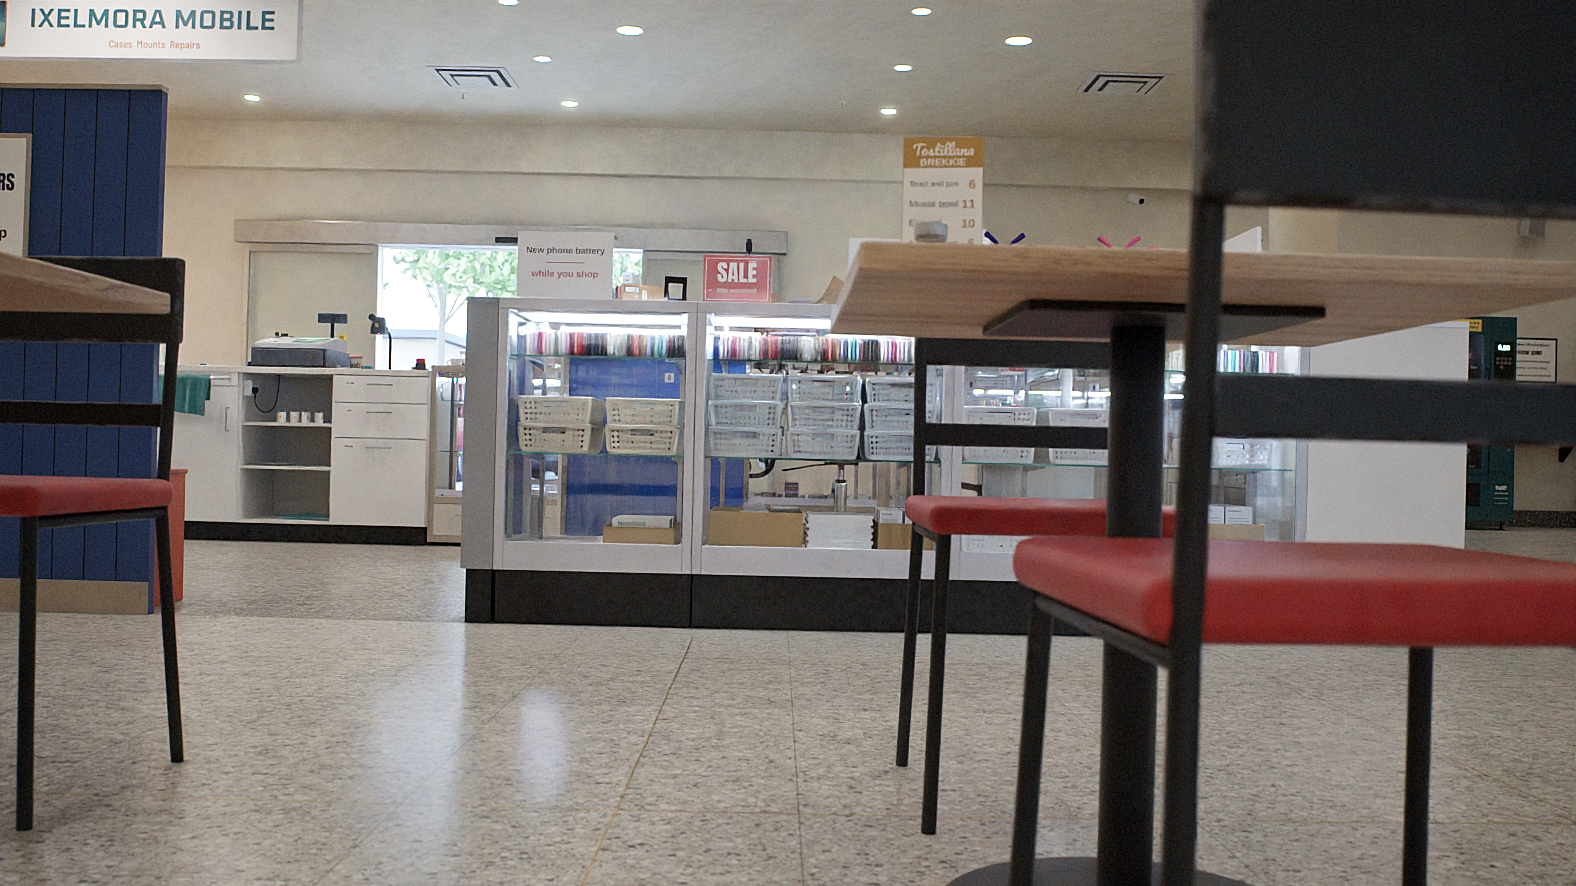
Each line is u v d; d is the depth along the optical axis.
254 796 2.045
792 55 9.769
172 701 2.230
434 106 11.469
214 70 10.436
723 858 1.802
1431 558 1.030
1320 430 0.819
